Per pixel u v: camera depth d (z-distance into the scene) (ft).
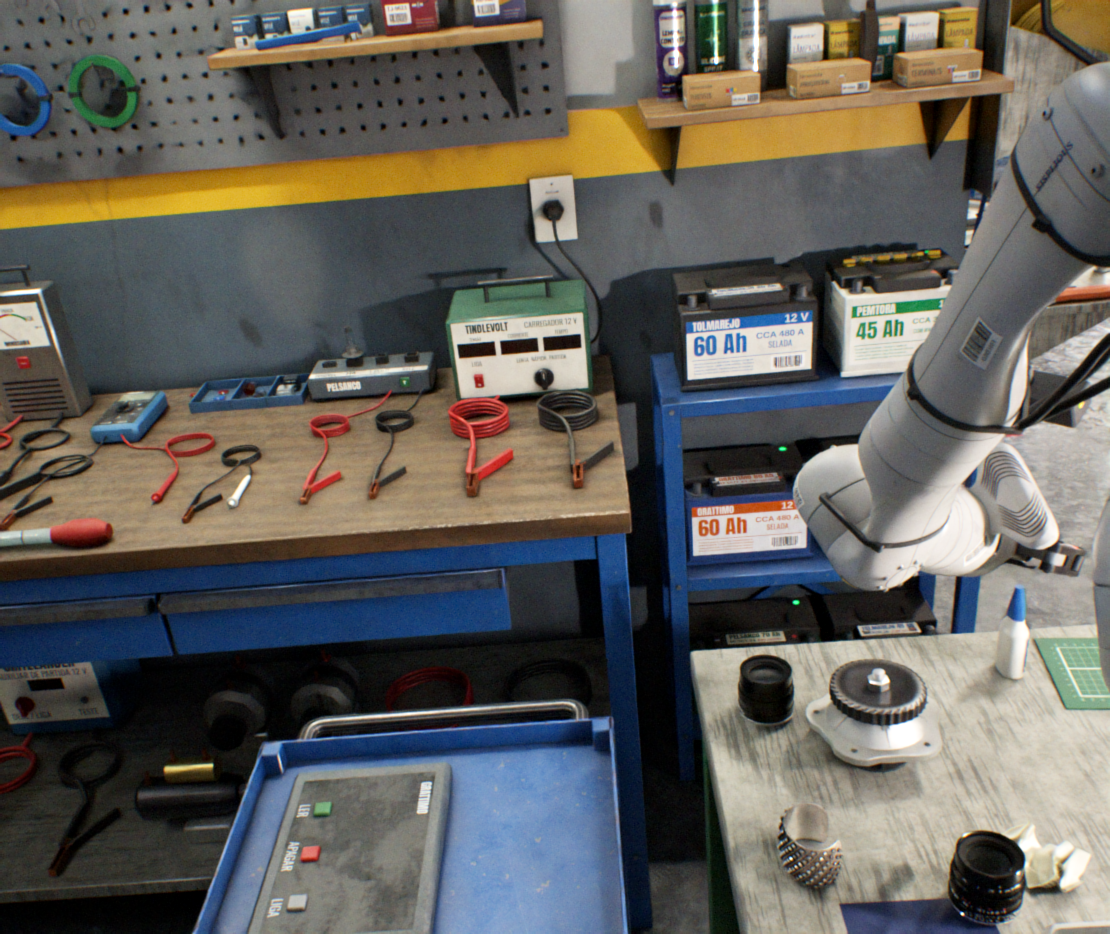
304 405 7.048
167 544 5.507
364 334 7.371
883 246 7.058
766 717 3.901
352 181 6.899
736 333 6.461
